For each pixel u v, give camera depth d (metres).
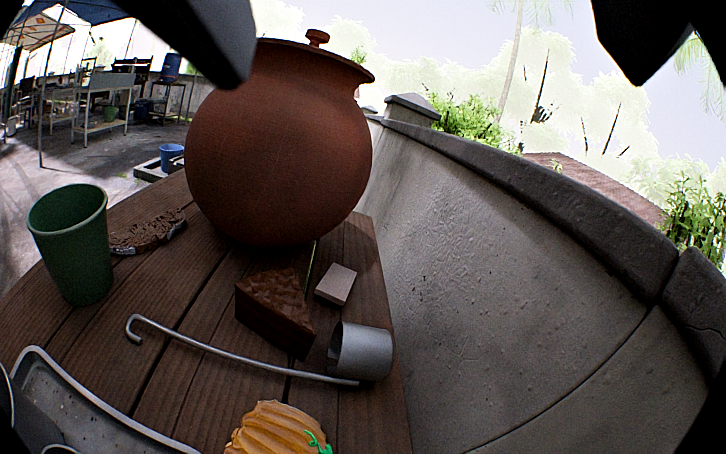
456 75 12.282
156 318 0.214
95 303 0.175
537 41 8.040
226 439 0.140
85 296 0.158
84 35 7.128
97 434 0.064
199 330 0.232
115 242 0.255
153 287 0.247
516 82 9.535
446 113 3.395
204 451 0.119
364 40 12.958
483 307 0.296
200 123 0.261
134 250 0.268
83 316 0.151
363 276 0.447
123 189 1.498
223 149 0.252
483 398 0.221
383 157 1.268
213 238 0.385
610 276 0.130
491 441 0.174
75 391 0.077
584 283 0.158
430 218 0.548
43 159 1.125
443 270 0.430
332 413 0.204
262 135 0.251
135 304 0.212
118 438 0.077
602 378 0.096
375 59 13.645
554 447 0.097
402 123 0.996
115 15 2.216
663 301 0.062
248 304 0.246
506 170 0.301
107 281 0.195
